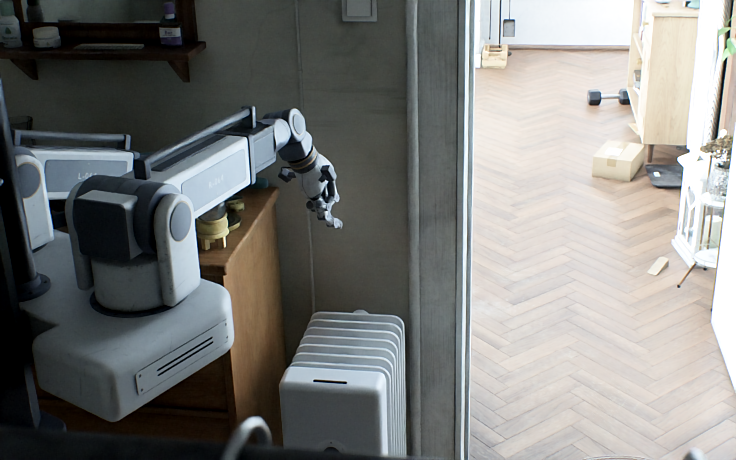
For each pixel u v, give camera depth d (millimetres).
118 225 1350
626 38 7402
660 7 4868
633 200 4671
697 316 3618
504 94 6407
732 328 3216
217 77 2385
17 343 1381
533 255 4141
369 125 2370
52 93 2473
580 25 7419
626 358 3362
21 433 295
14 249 1451
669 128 5000
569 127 5730
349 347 2284
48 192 1671
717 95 4092
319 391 2122
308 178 1896
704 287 3830
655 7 4871
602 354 3391
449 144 2338
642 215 4502
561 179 4953
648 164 5049
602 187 4837
